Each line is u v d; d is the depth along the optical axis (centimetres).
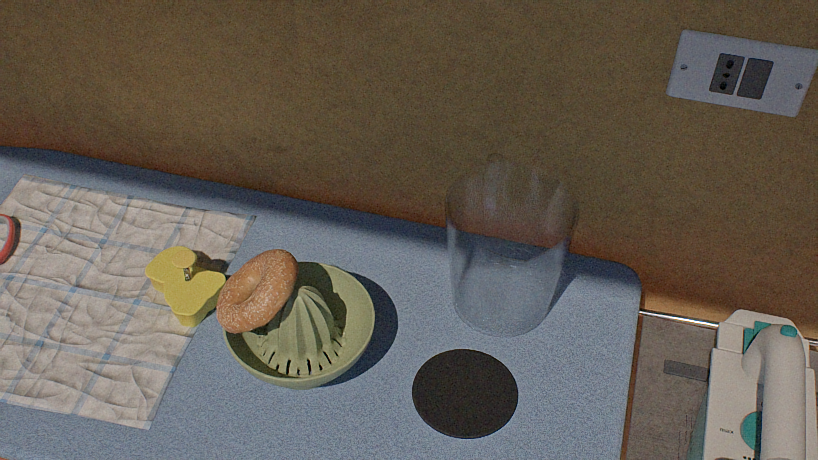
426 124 98.5
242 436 85.9
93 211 105.3
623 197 98.5
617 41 85.7
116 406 87.8
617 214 100.4
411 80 95.0
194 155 111.1
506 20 87.2
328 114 101.1
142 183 108.6
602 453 85.2
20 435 85.7
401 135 100.5
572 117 93.0
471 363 91.5
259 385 89.8
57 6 100.4
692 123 89.8
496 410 87.9
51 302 96.3
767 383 75.1
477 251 102.0
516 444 85.7
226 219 104.7
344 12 91.3
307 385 84.2
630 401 122.4
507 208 104.0
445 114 96.9
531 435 86.4
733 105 86.7
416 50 92.2
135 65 103.4
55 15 101.3
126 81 105.5
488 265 100.6
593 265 100.8
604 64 87.8
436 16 88.9
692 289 105.3
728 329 87.0
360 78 96.5
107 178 109.1
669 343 95.3
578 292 98.2
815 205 92.8
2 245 101.6
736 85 85.1
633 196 98.1
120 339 93.2
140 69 103.7
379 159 103.8
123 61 103.5
